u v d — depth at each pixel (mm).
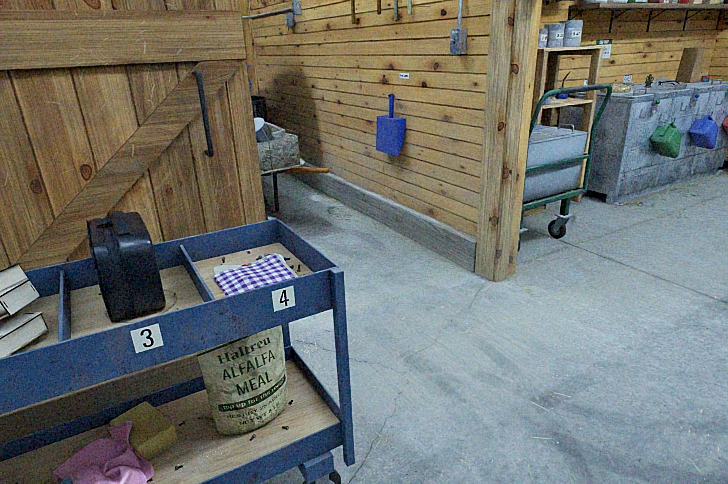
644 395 1723
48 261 1398
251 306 1013
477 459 1485
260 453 1237
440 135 2725
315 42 3808
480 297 2420
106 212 1434
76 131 1344
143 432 1235
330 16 3506
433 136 2779
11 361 813
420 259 2869
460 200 2699
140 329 907
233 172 1607
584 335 2081
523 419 1635
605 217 3423
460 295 2446
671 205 3613
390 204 3295
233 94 1526
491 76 2251
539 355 1961
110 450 1205
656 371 1843
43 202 1359
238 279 1187
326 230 3360
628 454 1483
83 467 1177
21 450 1258
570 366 1889
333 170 4058
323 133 4063
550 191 2795
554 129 2922
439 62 2590
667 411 1646
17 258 1371
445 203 2825
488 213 2481
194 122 1493
